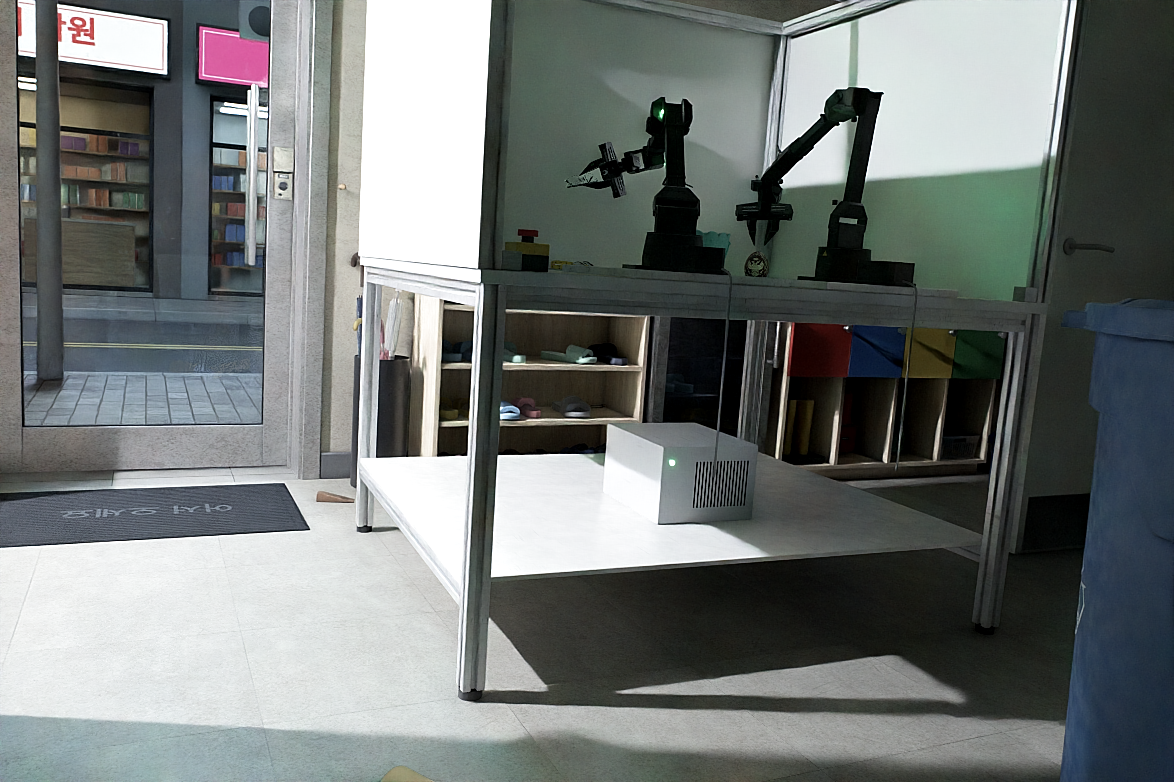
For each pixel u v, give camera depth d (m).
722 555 2.113
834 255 2.208
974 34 2.491
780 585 2.659
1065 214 2.967
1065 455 3.138
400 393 3.386
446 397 3.664
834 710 1.908
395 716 1.764
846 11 2.907
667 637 2.229
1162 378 1.105
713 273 1.900
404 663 1.993
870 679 2.069
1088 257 3.039
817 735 1.799
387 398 3.355
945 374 4.204
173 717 1.706
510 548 2.061
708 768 1.653
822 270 2.235
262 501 3.152
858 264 2.165
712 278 1.912
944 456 4.351
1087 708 1.259
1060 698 2.036
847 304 2.052
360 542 2.795
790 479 2.956
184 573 2.440
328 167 3.372
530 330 3.767
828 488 2.864
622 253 3.150
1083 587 1.306
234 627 2.120
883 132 2.809
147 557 2.542
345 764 1.588
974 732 1.853
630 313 1.850
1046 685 2.099
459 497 2.467
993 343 4.298
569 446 3.918
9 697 1.738
